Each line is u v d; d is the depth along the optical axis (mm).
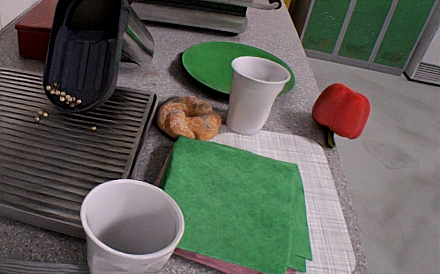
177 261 351
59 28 536
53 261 351
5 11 778
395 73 2487
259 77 514
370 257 1262
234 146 490
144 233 329
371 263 1239
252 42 764
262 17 887
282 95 598
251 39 776
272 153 478
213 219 367
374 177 1626
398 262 1231
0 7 754
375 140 1861
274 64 494
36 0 913
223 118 544
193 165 430
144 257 251
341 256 342
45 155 437
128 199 319
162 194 306
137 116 503
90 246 276
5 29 790
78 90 502
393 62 2439
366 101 470
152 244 321
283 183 405
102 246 255
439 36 2151
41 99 570
